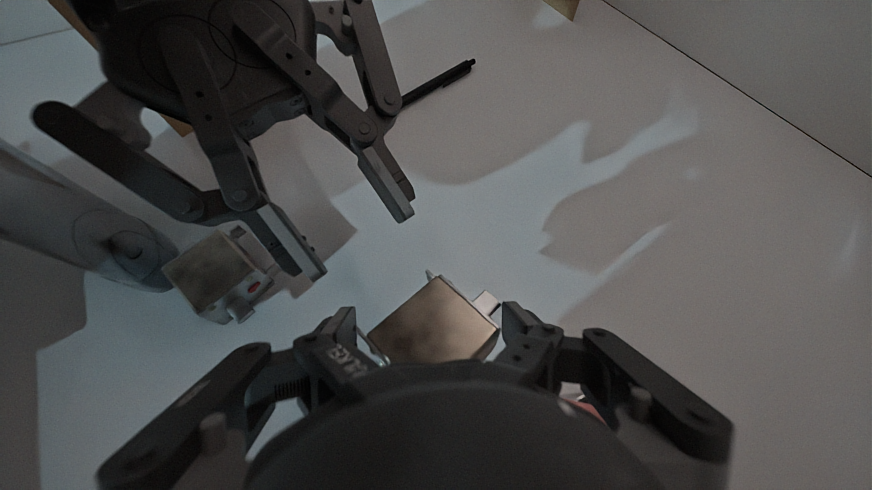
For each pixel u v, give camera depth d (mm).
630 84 365
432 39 395
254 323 227
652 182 298
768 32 324
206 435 72
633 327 233
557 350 114
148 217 265
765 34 327
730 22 346
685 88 364
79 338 219
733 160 314
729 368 222
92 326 223
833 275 258
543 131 325
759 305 244
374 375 79
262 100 129
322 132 316
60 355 213
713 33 362
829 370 223
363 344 222
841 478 194
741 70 356
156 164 120
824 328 237
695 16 369
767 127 338
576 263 256
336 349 98
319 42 385
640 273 254
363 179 290
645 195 291
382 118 148
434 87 343
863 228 280
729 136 330
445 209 277
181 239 256
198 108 116
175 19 119
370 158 141
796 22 305
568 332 230
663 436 78
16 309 227
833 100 308
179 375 210
